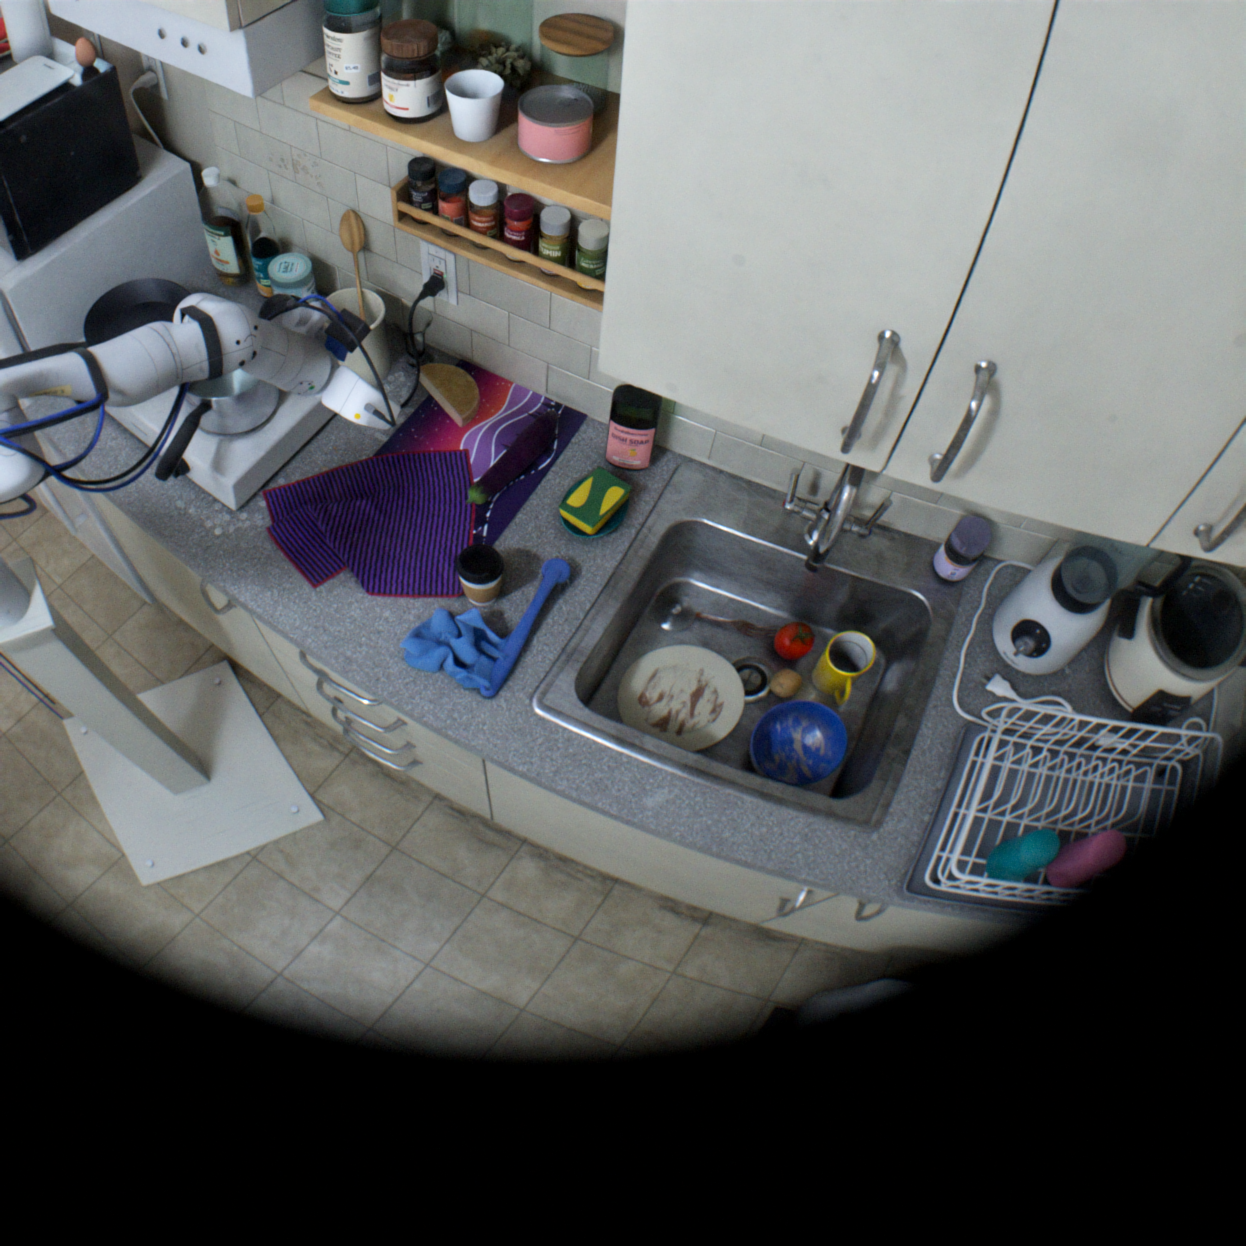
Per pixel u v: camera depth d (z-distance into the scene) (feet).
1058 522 2.179
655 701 3.584
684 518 4.048
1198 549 1.916
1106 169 1.737
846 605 3.779
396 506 4.072
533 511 4.100
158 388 2.546
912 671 3.152
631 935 3.731
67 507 5.644
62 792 4.188
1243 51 1.445
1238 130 1.510
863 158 2.076
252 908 3.701
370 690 3.184
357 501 4.007
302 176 5.068
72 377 2.289
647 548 3.892
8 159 4.237
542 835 3.941
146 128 5.921
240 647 4.821
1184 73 1.548
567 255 4.062
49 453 4.863
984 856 2.162
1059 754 2.527
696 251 2.467
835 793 2.993
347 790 4.760
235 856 4.082
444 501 4.120
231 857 4.061
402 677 3.230
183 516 3.884
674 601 4.102
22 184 4.359
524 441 4.330
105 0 3.676
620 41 3.581
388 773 4.934
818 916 2.903
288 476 4.199
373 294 4.832
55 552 6.250
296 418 4.268
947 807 2.443
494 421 4.610
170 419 2.690
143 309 4.803
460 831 4.530
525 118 3.204
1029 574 3.187
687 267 2.509
